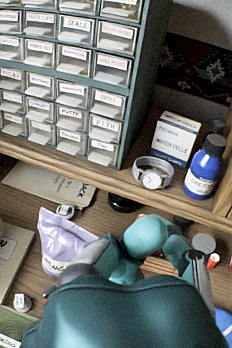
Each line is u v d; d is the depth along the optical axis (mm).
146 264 544
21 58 419
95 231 606
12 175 685
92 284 108
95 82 388
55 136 477
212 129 480
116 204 642
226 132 533
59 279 119
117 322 94
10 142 495
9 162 722
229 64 556
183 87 627
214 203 435
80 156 485
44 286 501
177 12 524
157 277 113
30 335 115
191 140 456
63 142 501
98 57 359
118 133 460
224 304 511
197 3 498
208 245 561
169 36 564
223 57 551
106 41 377
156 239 160
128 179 463
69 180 699
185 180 451
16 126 519
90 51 465
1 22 385
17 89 445
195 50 564
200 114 654
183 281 110
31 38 393
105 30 334
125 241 174
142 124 554
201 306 104
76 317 95
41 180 687
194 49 563
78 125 463
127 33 328
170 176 443
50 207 636
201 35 538
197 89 618
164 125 462
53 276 494
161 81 636
